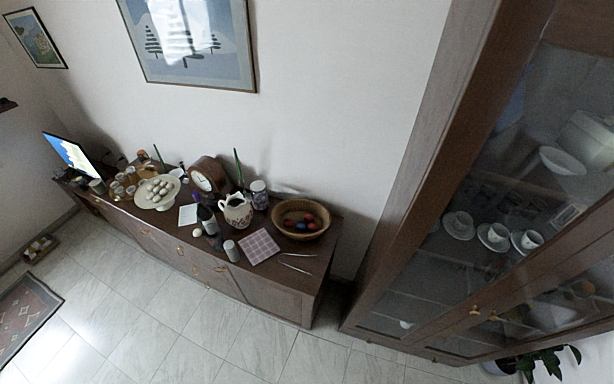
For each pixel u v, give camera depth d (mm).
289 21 697
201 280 1626
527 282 530
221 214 1231
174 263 1619
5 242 1630
